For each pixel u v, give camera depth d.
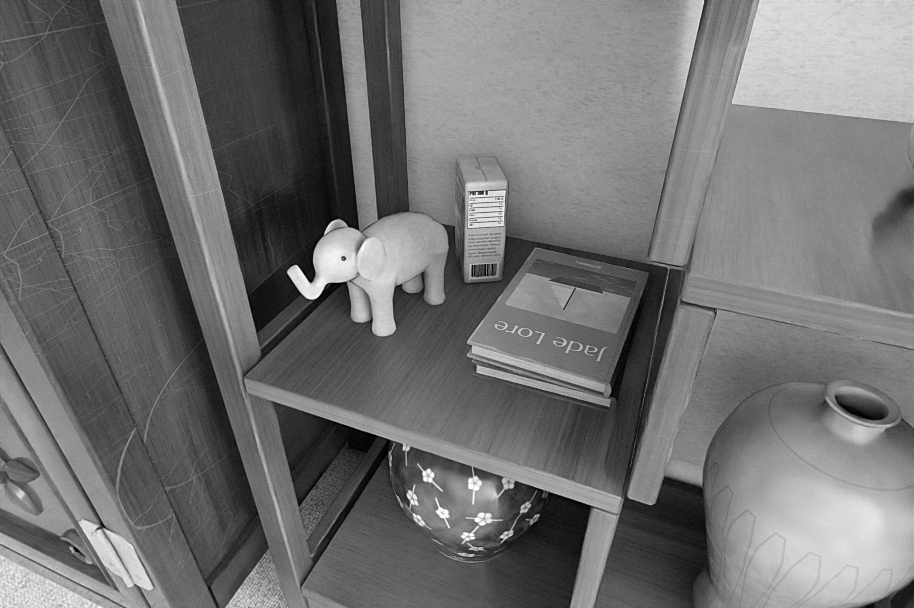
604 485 0.362
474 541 0.556
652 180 0.564
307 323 0.500
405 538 0.661
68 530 0.561
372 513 0.688
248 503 0.635
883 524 0.390
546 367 0.417
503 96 0.576
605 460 0.379
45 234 0.349
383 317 0.475
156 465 0.493
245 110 0.499
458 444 0.390
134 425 0.446
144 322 0.448
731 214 0.309
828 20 0.448
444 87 0.594
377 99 0.575
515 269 0.577
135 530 0.472
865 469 0.404
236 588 0.630
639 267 0.582
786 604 0.462
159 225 0.441
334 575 0.624
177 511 0.530
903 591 0.659
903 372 0.571
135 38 0.309
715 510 0.476
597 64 0.527
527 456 0.381
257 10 0.486
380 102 0.575
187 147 0.347
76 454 0.425
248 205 0.529
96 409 0.410
